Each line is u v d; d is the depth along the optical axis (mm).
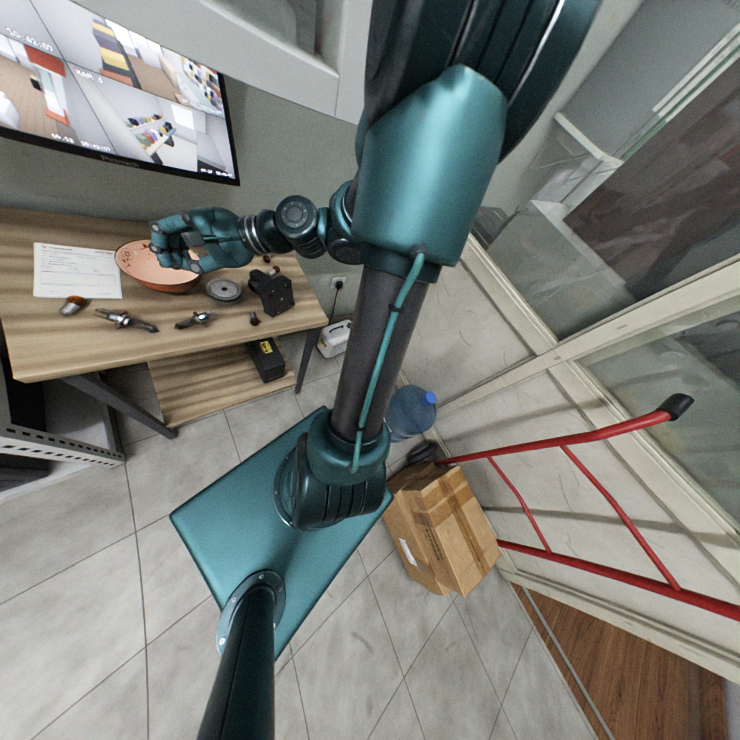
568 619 1426
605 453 837
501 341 1000
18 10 421
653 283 754
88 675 821
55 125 496
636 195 777
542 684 1245
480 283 978
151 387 1157
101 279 613
